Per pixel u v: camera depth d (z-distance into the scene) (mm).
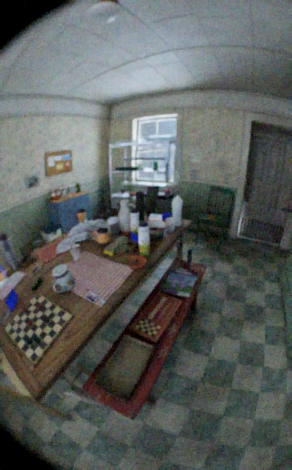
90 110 2113
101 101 2172
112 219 1183
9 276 591
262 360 1000
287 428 413
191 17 392
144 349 710
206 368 975
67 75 923
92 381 487
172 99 2169
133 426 510
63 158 2030
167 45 804
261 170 3340
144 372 595
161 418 599
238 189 2522
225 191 2551
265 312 1465
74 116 1869
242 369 950
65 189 2277
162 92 2121
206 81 1638
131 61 1033
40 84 814
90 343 537
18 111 890
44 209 1959
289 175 3155
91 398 482
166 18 399
